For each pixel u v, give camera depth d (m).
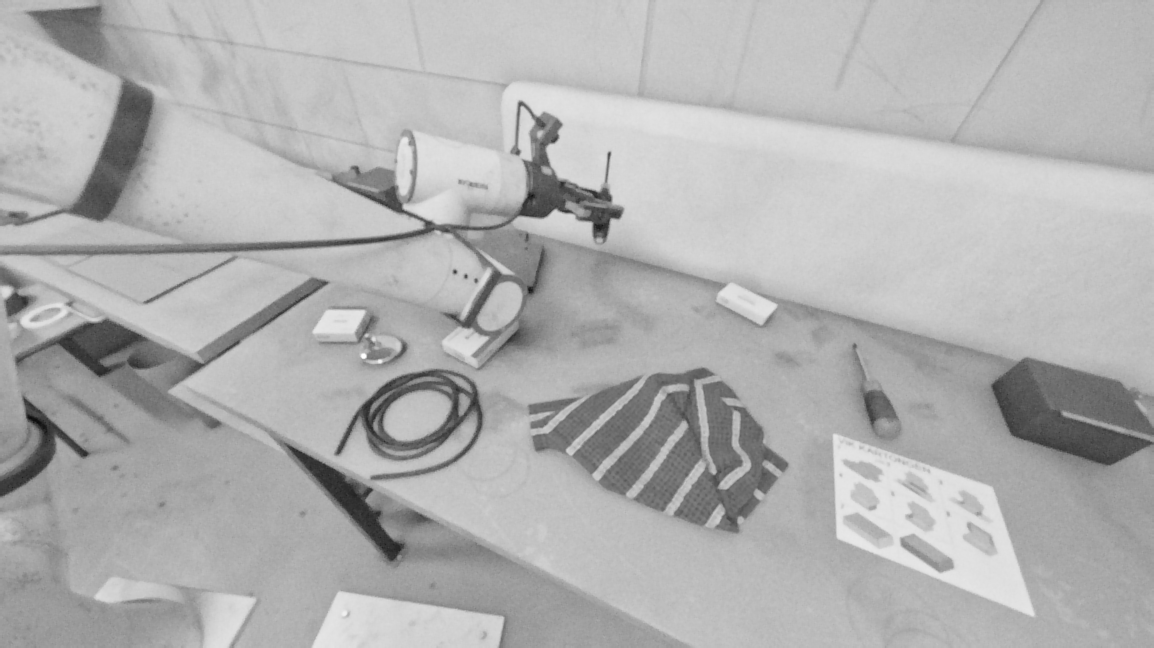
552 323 0.762
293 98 1.101
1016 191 0.585
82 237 0.911
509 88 0.814
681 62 0.689
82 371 1.762
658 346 0.726
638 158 0.774
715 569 0.468
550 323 0.762
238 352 0.687
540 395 0.640
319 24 0.925
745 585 0.457
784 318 0.792
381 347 0.669
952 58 0.559
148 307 0.761
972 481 0.556
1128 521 0.523
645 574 0.462
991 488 0.549
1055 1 0.494
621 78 0.742
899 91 0.602
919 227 0.659
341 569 1.243
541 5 0.720
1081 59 0.514
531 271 0.848
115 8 1.160
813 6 0.582
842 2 0.568
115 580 0.463
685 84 0.707
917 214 0.649
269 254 0.276
